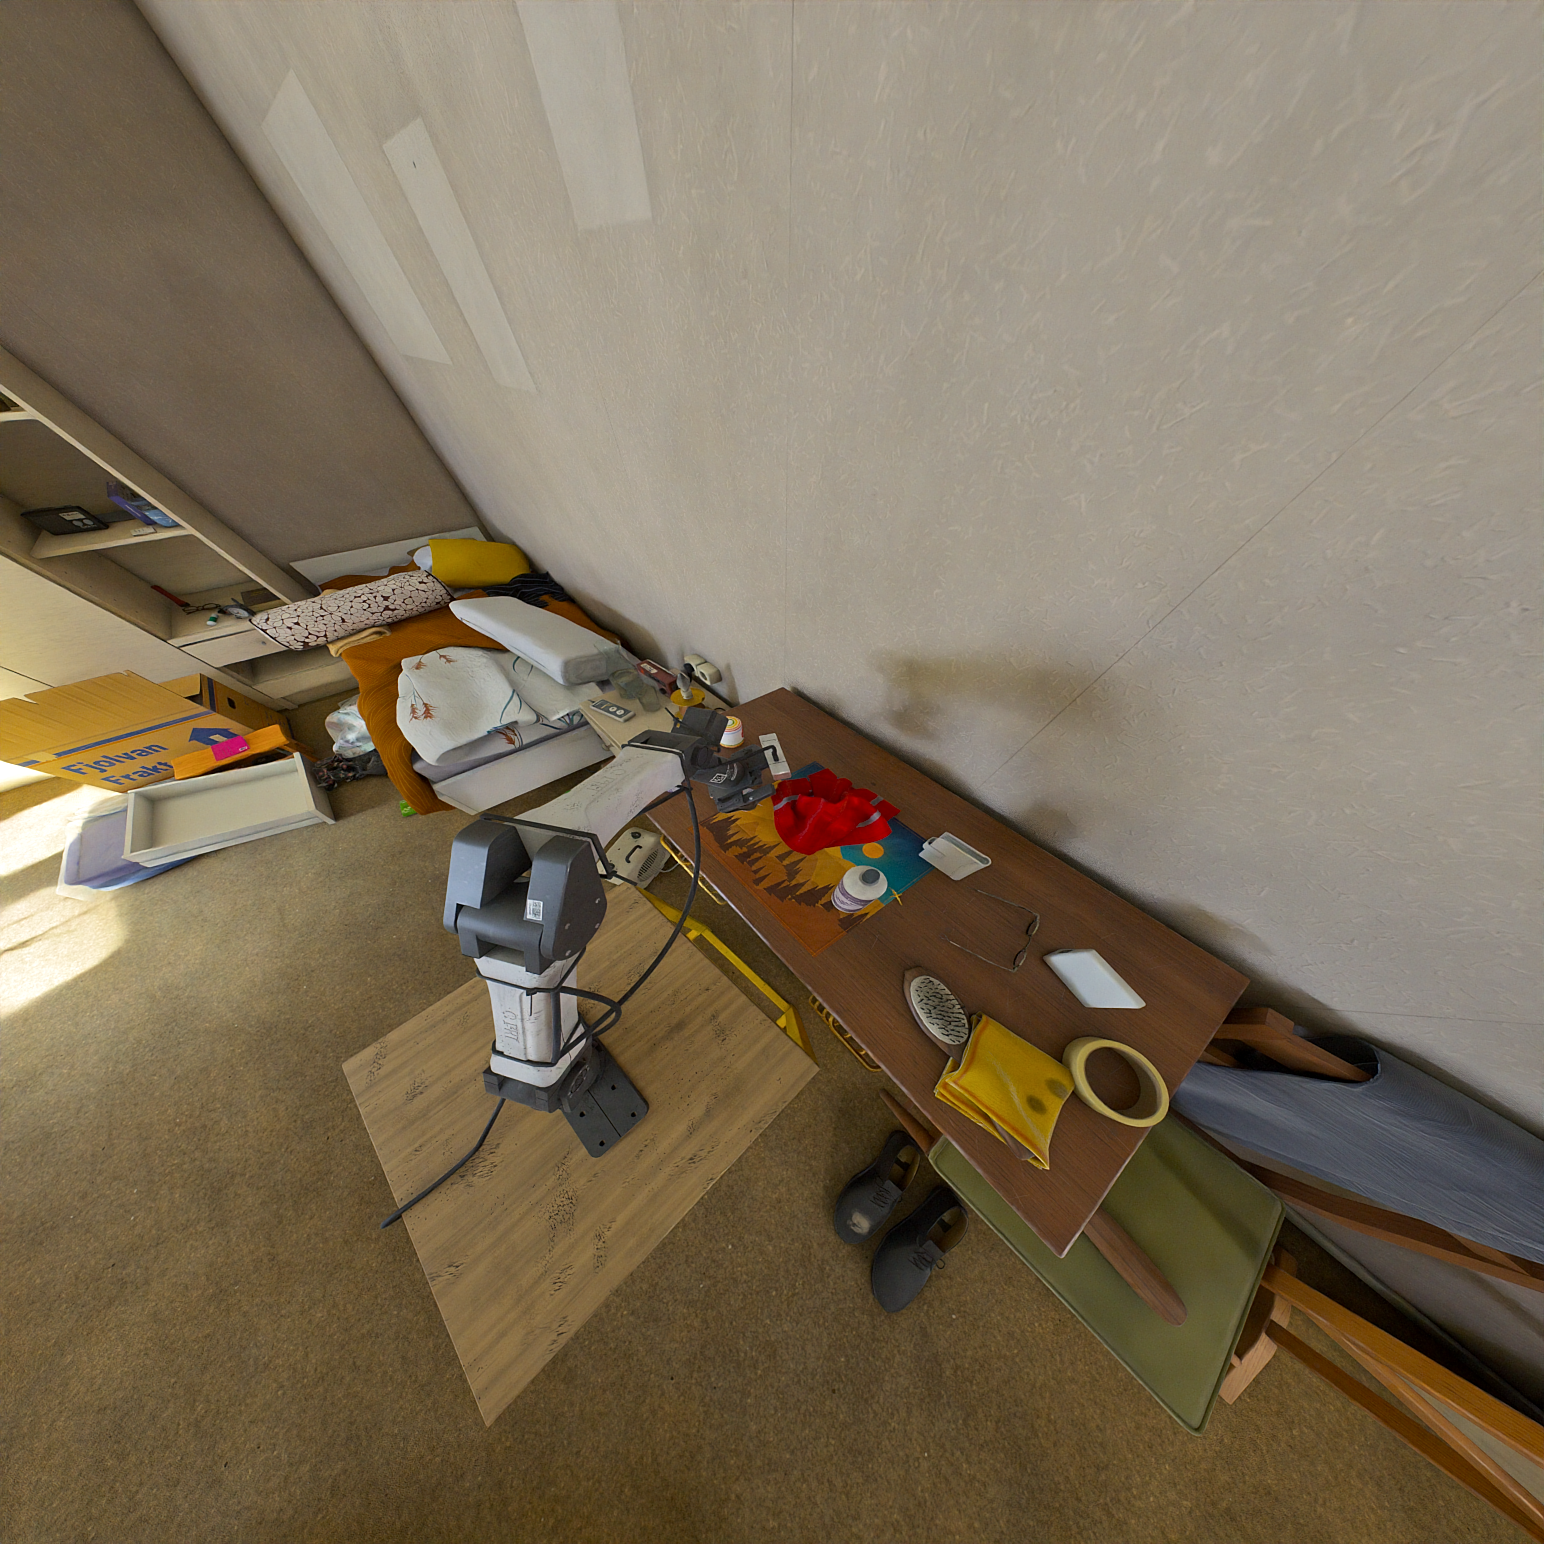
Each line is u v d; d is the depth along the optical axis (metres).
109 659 1.614
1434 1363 0.474
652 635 1.478
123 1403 0.782
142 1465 0.740
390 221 0.889
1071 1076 0.465
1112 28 0.220
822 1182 0.969
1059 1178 0.423
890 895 0.623
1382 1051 0.483
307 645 1.606
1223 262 0.240
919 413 0.405
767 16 0.305
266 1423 0.766
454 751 1.274
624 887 0.638
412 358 1.370
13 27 1.050
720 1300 0.856
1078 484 0.353
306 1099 1.077
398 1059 0.495
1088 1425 0.758
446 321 1.011
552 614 1.587
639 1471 0.732
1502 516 0.231
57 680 1.581
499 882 0.298
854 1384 0.789
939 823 0.708
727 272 0.448
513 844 0.301
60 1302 0.861
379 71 0.622
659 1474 0.730
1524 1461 0.623
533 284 0.689
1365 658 0.302
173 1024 1.192
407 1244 0.910
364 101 0.692
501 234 0.665
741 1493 0.718
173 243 1.348
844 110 0.308
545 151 0.510
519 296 0.738
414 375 1.475
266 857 1.548
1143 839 0.545
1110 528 0.357
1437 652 0.277
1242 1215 0.649
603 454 0.891
